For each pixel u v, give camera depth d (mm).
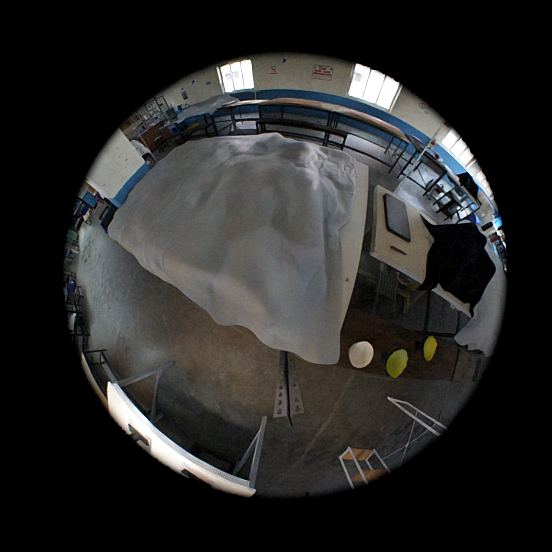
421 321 1089
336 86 1514
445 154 1511
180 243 270
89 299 1089
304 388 962
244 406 900
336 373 995
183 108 2490
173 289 1194
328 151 649
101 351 798
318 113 2563
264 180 342
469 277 367
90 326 946
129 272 1247
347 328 681
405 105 1127
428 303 995
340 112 1202
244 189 338
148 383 868
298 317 334
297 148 560
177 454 212
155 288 1192
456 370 508
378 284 1118
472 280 363
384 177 1737
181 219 372
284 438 791
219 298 338
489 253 389
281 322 300
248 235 287
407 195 1643
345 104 1972
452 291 424
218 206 311
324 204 409
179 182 500
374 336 663
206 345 1056
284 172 339
